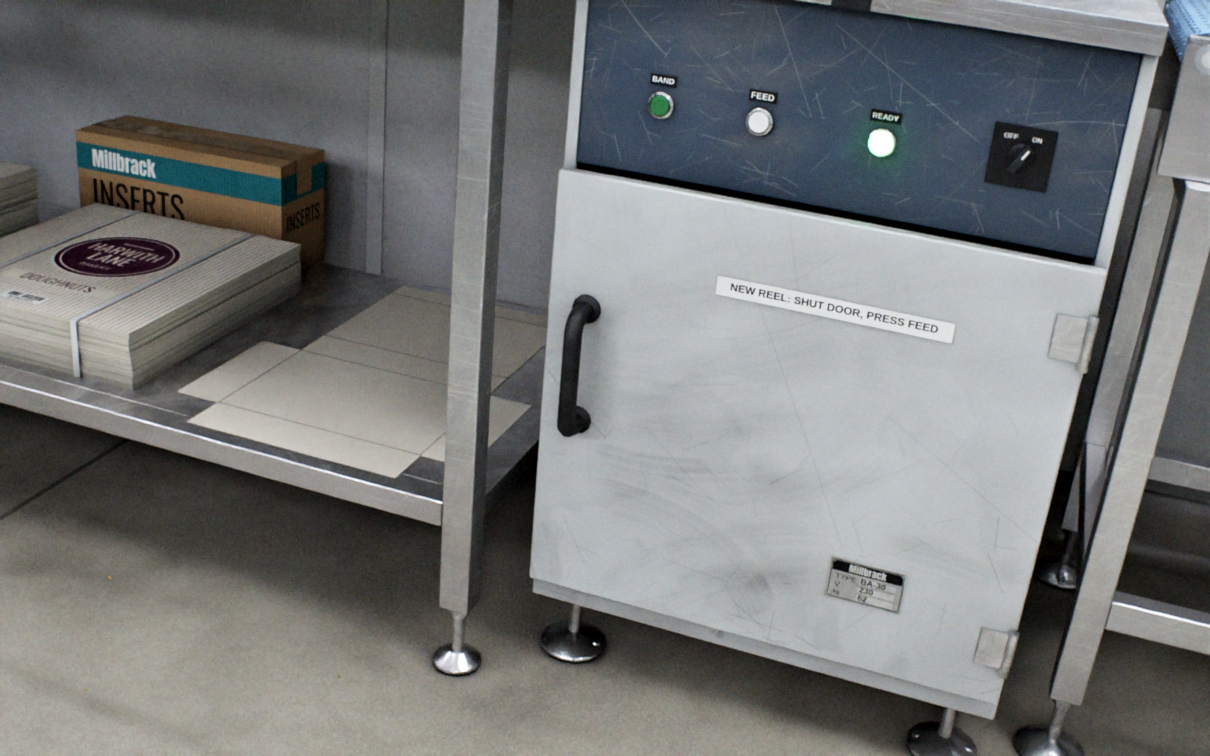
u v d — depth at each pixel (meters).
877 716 1.635
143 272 1.927
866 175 1.328
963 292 1.317
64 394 1.721
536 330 2.080
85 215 2.144
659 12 1.341
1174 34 1.431
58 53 2.451
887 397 1.385
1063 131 1.247
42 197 2.590
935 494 1.405
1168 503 2.026
